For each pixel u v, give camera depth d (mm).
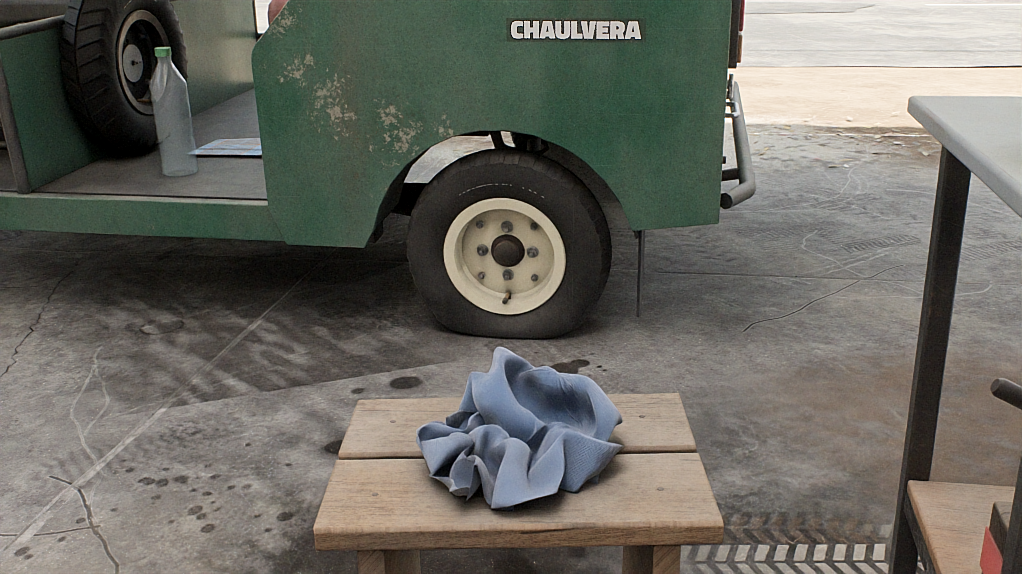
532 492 844
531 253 1908
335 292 2222
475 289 1956
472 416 940
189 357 1899
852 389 1704
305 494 1428
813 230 2579
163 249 2556
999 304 2059
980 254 2366
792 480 1432
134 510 1397
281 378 1801
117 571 1264
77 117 2177
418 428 911
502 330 1945
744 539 1298
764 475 1447
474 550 1289
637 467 899
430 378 1786
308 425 1627
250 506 1401
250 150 2325
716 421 1607
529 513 832
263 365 1857
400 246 2532
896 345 1875
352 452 936
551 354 1874
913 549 1084
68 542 1326
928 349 1005
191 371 1838
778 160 3338
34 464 1526
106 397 1743
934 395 1020
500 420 914
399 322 2044
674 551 830
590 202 1849
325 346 1931
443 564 1262
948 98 953
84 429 1631
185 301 2190
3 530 1356
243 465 1509
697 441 1547
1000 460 1470
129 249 2563
